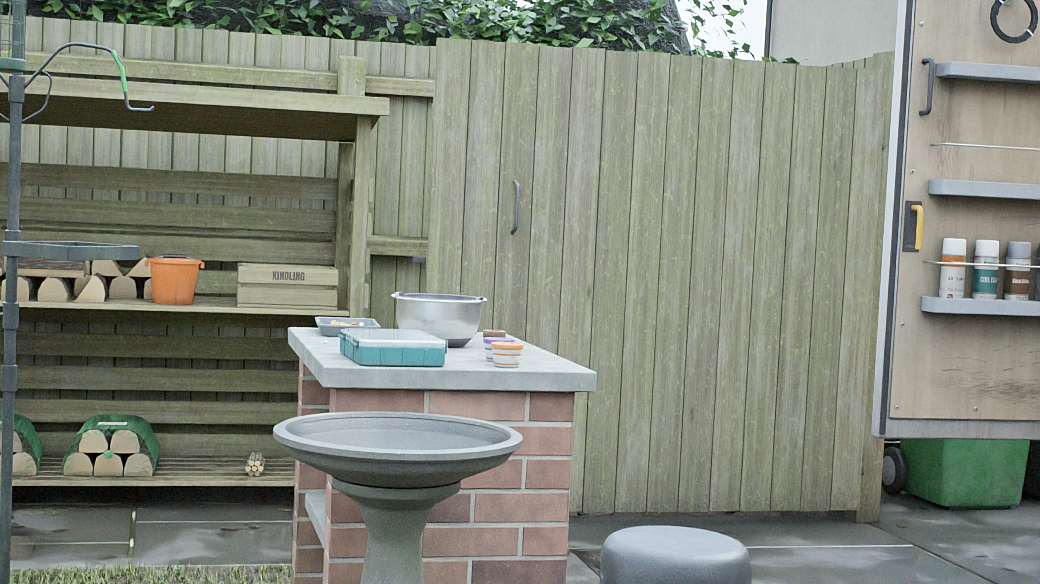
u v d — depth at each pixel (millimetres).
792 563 4904
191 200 5903
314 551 3861
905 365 4026
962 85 4003
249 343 5818
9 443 3253
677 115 5252
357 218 5331
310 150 6000
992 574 4880
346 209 5819
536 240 5164
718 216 5315
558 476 3233
